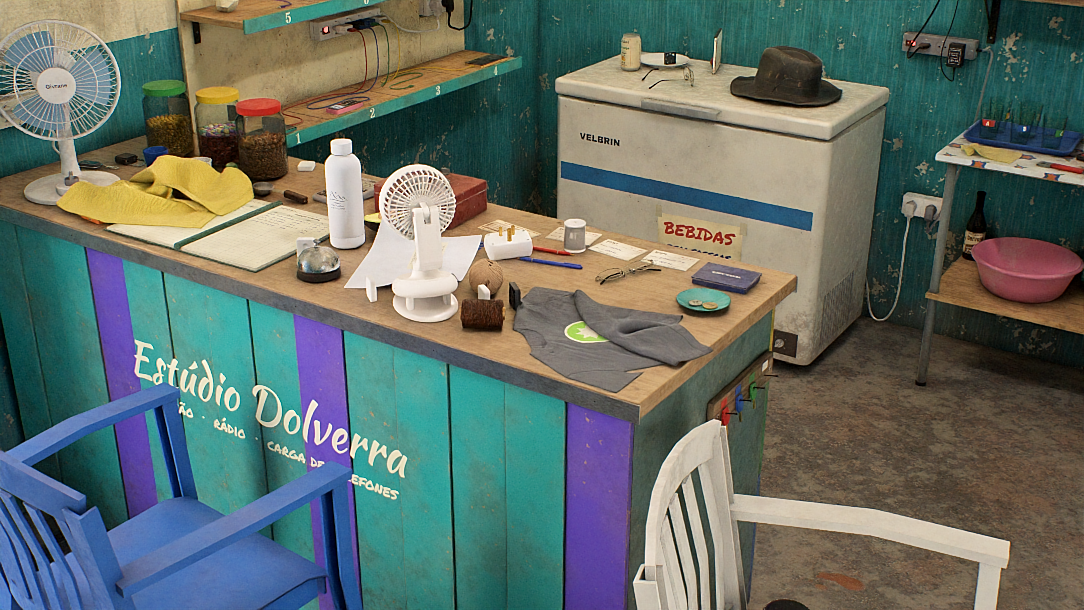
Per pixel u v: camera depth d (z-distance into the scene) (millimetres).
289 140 3376
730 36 4282
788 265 3814
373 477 2409
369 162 4077
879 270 4272
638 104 3911
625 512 2070
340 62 3829
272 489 2610
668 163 3929
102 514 3036
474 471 2242
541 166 4934
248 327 2460
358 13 3787
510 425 2145
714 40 4057
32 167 3023
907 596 2930
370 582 2531
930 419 3698
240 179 2804
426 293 2176
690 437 1953
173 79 3321
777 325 3910
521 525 2216
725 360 2275
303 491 2142
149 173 2789
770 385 3892
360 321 2228
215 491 2732
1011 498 3311
